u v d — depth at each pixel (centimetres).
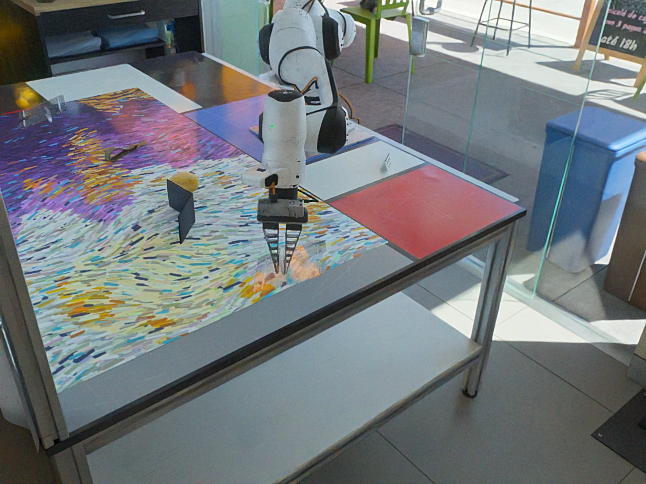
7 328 88.8
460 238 159.6
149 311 132.2
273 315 132.4
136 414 113.6
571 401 210.2
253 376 183.0
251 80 255.2
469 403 208.2
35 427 103.1
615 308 252.5
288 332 129.7
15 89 239.4
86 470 111.8
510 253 180.8
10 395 102.3
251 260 148.8
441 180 186.0
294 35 144.0
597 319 246.4
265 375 183.5
